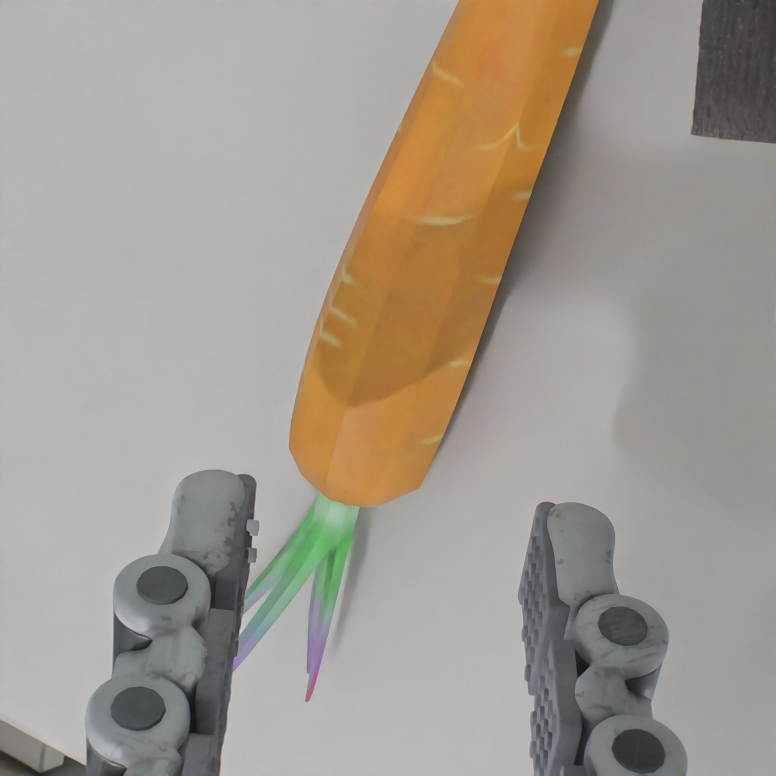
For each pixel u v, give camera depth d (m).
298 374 0.401
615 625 0.298
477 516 0.377
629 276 0.352
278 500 0.407
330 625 0.402
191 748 0.274
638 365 0.353
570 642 0.297
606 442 0.359
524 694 0.375
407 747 0.393
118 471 0.435
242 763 0.421
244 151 0.403
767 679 0.344
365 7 0.381
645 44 0.346
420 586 0.387
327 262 0.393
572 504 0.319
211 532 0.305
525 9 0.328
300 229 0.397
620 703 0.290
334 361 0.357
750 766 0.348
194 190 0.413
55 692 0.454
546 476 0.367
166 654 0.288
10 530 0.457
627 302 0.353
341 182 0.389
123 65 0.421
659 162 0.346
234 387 0.412
